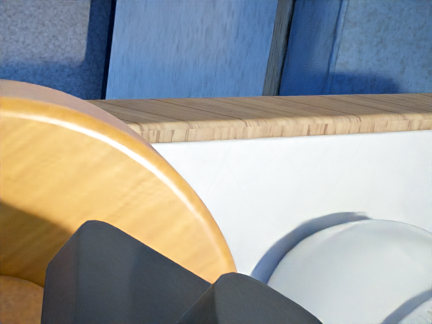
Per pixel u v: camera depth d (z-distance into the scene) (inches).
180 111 11.85
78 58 43.54
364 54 27.47
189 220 4.57
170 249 4.57
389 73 28.24
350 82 27.67
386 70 28.14
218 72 33.32
